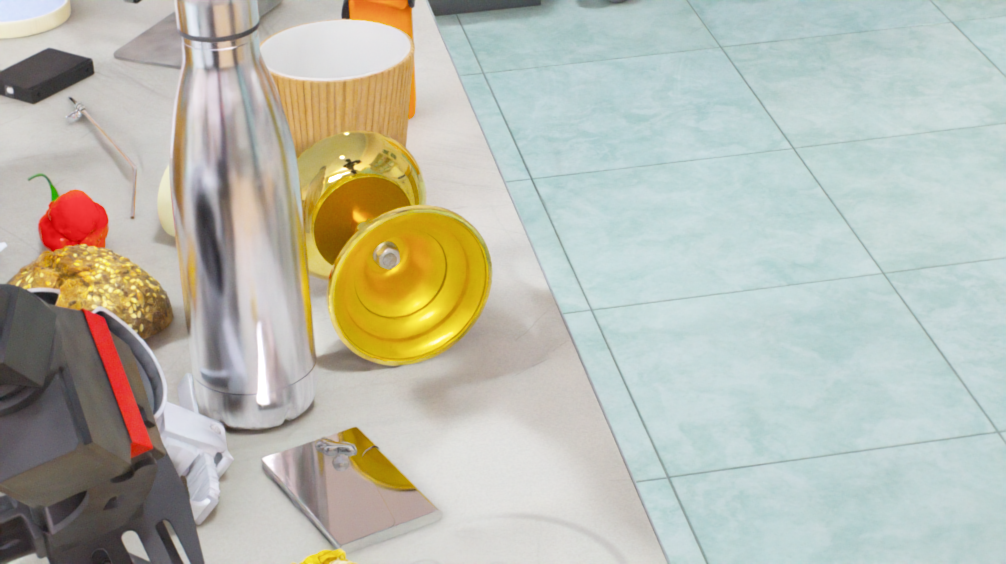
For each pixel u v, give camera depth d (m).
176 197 1.157
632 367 2.732
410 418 1.224
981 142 3.261
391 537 1.124
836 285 2.897
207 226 1.150
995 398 2.640
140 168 1.520
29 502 0.794
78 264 1.307
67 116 1.592
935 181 3.154
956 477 2.497
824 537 2.404
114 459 0.787
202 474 1.149
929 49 3.574
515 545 1.115
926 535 2.401
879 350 2.747
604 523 1.129
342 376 1.266
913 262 2.945
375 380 1.261
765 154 3.253
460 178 1.488
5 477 0.759
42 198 1.484
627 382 2.702
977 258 2.948
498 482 1.165
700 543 2.402
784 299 2.869
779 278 2.919
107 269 1.307
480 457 1.187
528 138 3.331
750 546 2.394
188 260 1.170
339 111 1.376
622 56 3.595
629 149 3.285
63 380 0.771
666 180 3.189
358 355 1.286
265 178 1.143
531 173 3.225
